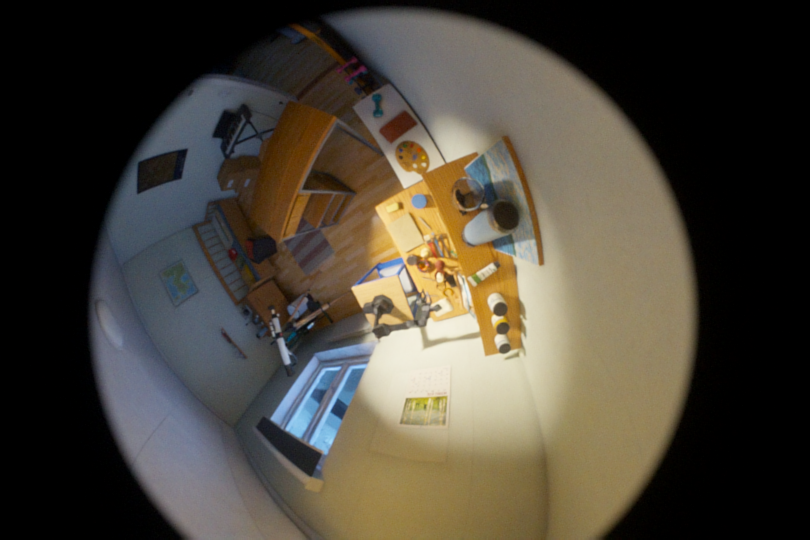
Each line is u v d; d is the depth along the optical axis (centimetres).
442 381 92.9
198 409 95.0
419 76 21.0
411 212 98.7
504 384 69.9
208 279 173.9
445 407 77.8
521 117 9.7
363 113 66.9
